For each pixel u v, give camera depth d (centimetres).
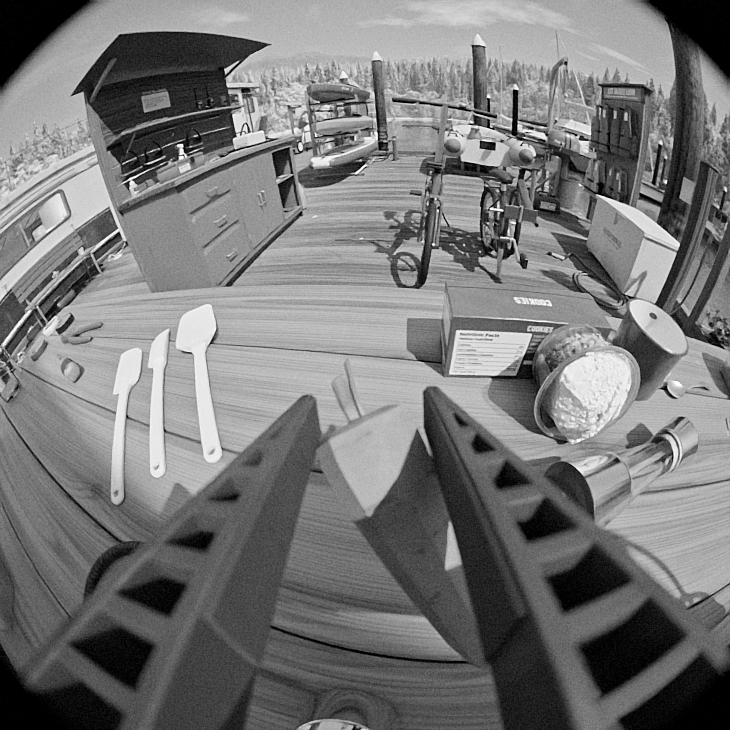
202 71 132.8
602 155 190.3
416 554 7.2
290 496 6.1
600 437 22.1
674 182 118.2
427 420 8.9
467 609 7.0
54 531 17.1
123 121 95.7
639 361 21.3
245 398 28.8
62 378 35.0
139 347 36.9
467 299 24.3
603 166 191.3
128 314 44.7
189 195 129.6
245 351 33.5
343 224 254.0
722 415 19.4
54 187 197.8
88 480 22.3
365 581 17.3
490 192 167.6
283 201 272.8
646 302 22.9
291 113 741.9
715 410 20.2
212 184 144.9
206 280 168.0
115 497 20.6
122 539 18.4
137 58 60.2
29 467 22.4
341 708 8.7
